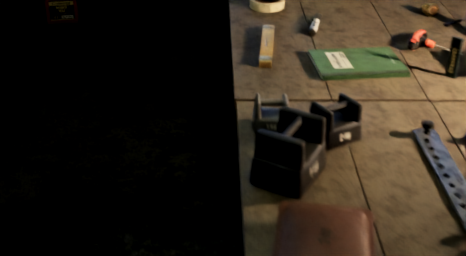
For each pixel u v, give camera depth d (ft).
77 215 7.757
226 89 10.599
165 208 7.904
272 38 5.588
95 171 8.544
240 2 6.488
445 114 4.616
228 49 11.956
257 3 6.236
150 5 13.823
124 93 10.414
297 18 6.147
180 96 10.364
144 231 7.531
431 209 3.677
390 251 3.369
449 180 3.887
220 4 13.955
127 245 7.319
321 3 6.503
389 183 3.885
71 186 8.251
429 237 3.470
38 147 9.012
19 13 13.288
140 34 12.476
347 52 5.399
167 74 11.027
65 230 7.519
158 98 10.293
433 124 4.290
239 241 7.413
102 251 7.226
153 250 7.256
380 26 6.010
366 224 3.384
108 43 12.085
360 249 3.173
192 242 7.383
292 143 3.588
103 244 7.326
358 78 5.065
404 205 3.704
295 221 3.346
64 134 9.317
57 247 7.268
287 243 3.205
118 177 8.438
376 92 4.884
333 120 4.091
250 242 3.409
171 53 11.758
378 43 5.673
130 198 8.061
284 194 3.746
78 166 8.635
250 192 3.784
